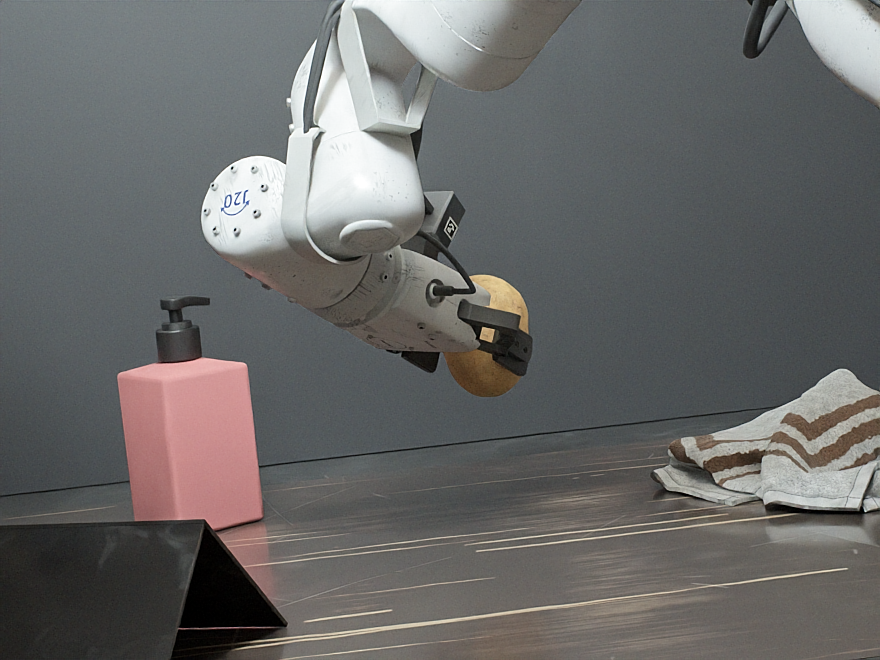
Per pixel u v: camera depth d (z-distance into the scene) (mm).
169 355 1591
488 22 1177
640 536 1436
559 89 1830
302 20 1804
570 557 1396
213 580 1246
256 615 1282
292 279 1370
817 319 1875
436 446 1858
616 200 1846
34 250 1806
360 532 1538
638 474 1645
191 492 1574
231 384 1591
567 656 1168
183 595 1152
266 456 1846
